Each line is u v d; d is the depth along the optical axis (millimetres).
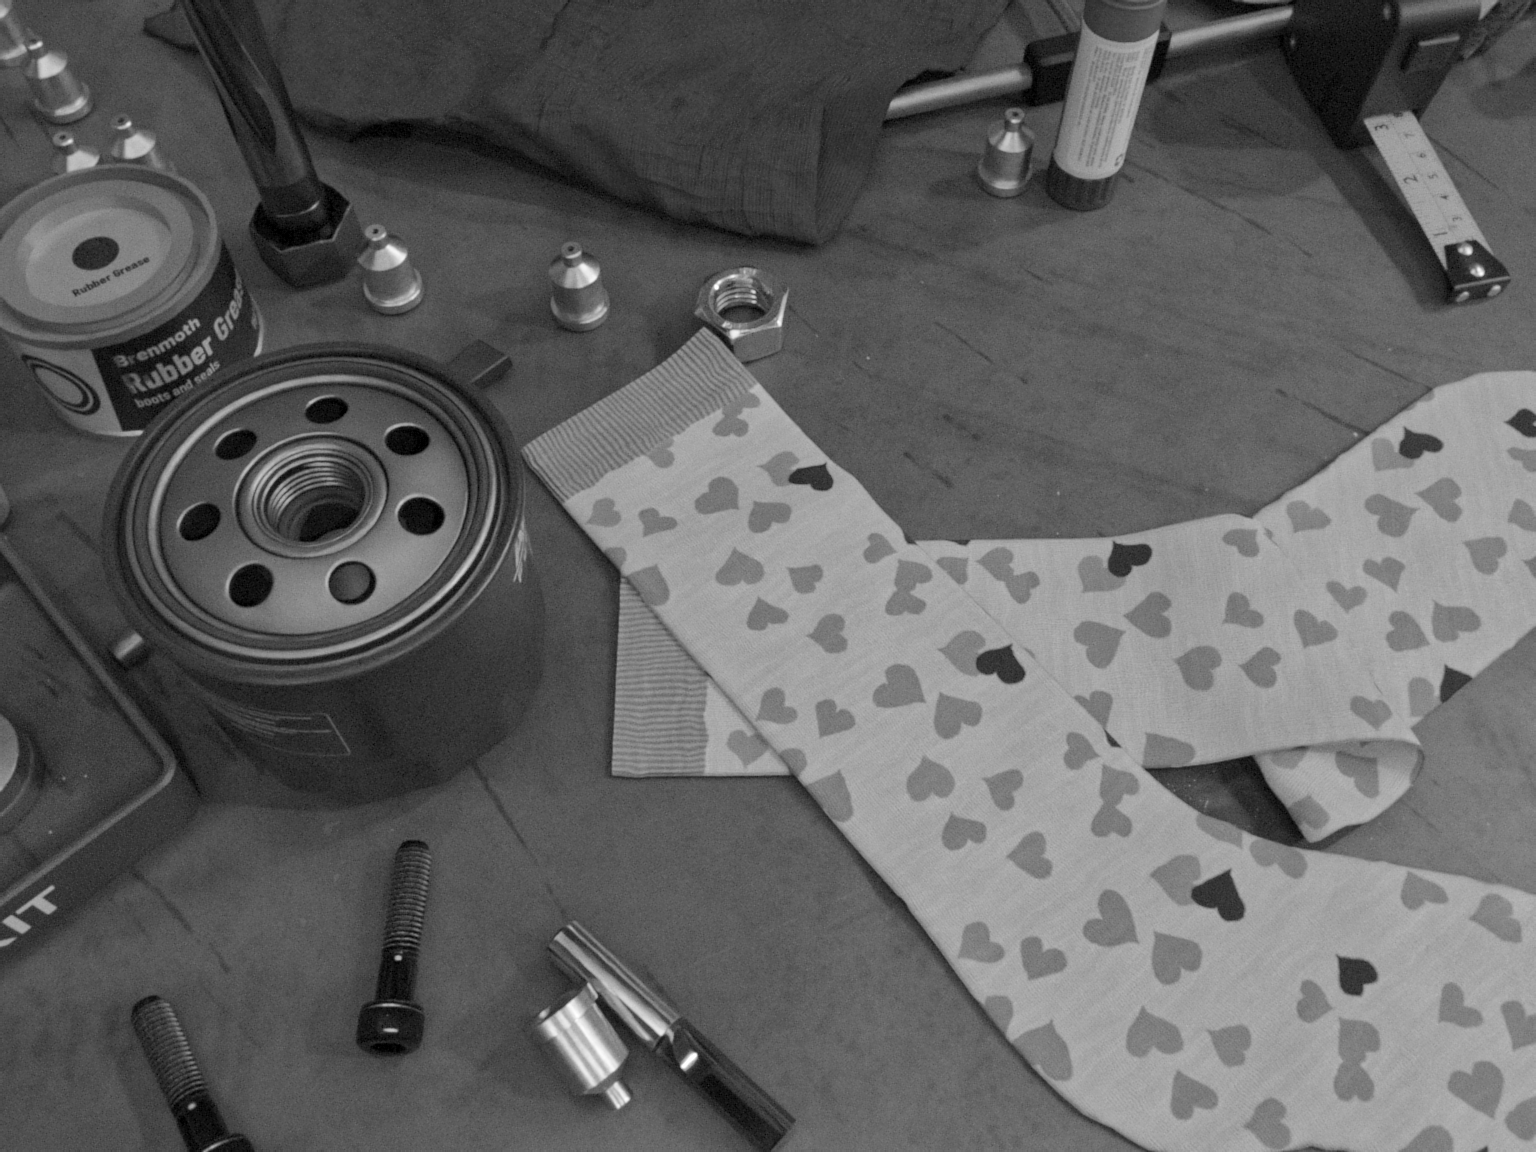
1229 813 390
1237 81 545
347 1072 355
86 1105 351
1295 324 482
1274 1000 361
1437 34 479
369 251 467
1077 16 566
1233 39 541
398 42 549
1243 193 514
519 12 562
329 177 519
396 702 340
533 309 486
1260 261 497
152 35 559
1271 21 541
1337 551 431
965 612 418
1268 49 555
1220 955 367
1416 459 447
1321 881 377
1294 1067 351
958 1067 356
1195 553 420
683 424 457
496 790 394
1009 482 448
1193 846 382
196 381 447
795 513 433
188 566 332
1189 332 480
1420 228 505
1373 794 386
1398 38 477
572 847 386
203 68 550
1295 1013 359
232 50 414
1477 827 388
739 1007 363
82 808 387
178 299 422
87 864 363
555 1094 352
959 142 528
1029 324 482
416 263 497
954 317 484
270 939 373
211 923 375
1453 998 362
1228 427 459
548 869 382
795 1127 348
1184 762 394
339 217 480
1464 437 452
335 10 538
